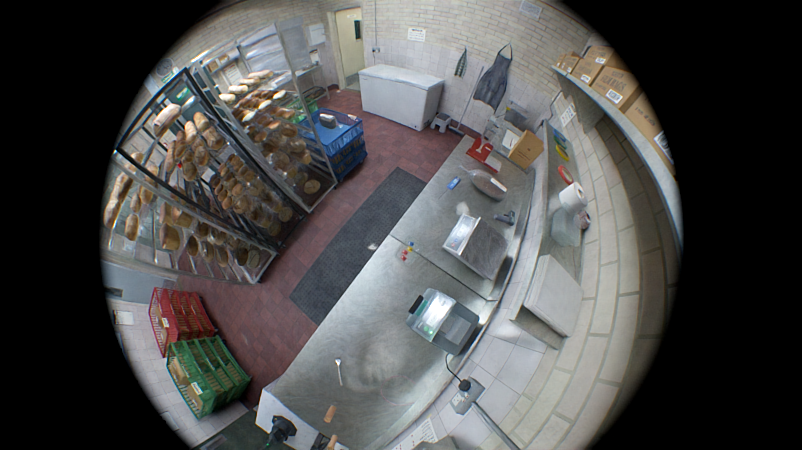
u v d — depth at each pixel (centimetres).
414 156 225.6
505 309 64.6
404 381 65.7
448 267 85.7
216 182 93.5
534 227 77.3
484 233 83.3
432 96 189.6
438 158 226.1
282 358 135.3
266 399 60.2
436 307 65.2
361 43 225.7
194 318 105.4
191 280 152.0
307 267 171.7
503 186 92.2
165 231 47.9
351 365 68.0
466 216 91.2
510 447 12.8
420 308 68.6
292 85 223.1
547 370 24.7
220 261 103.9
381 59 197.4
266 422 51.7
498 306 71.5
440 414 45.4
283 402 55.5
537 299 27.9
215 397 53.3
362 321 76.0
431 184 102.4
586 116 36.4
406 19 111.2
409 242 89.1
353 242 181.2
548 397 17.9
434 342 57.8
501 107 170.9
